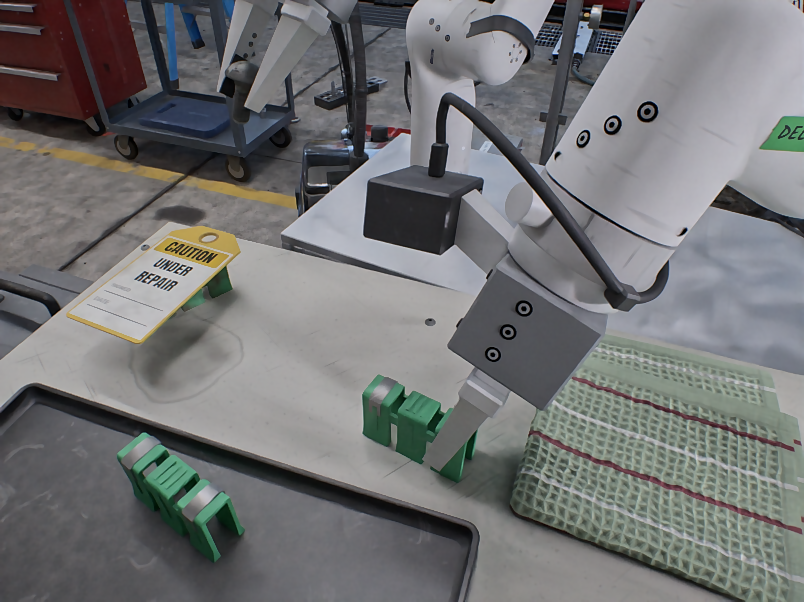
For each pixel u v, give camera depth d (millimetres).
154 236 569
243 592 304
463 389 287
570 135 257
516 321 270
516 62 711
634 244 245
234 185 2434
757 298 753
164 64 2706
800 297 756
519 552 327
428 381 427
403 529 333
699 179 230
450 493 356
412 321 477
